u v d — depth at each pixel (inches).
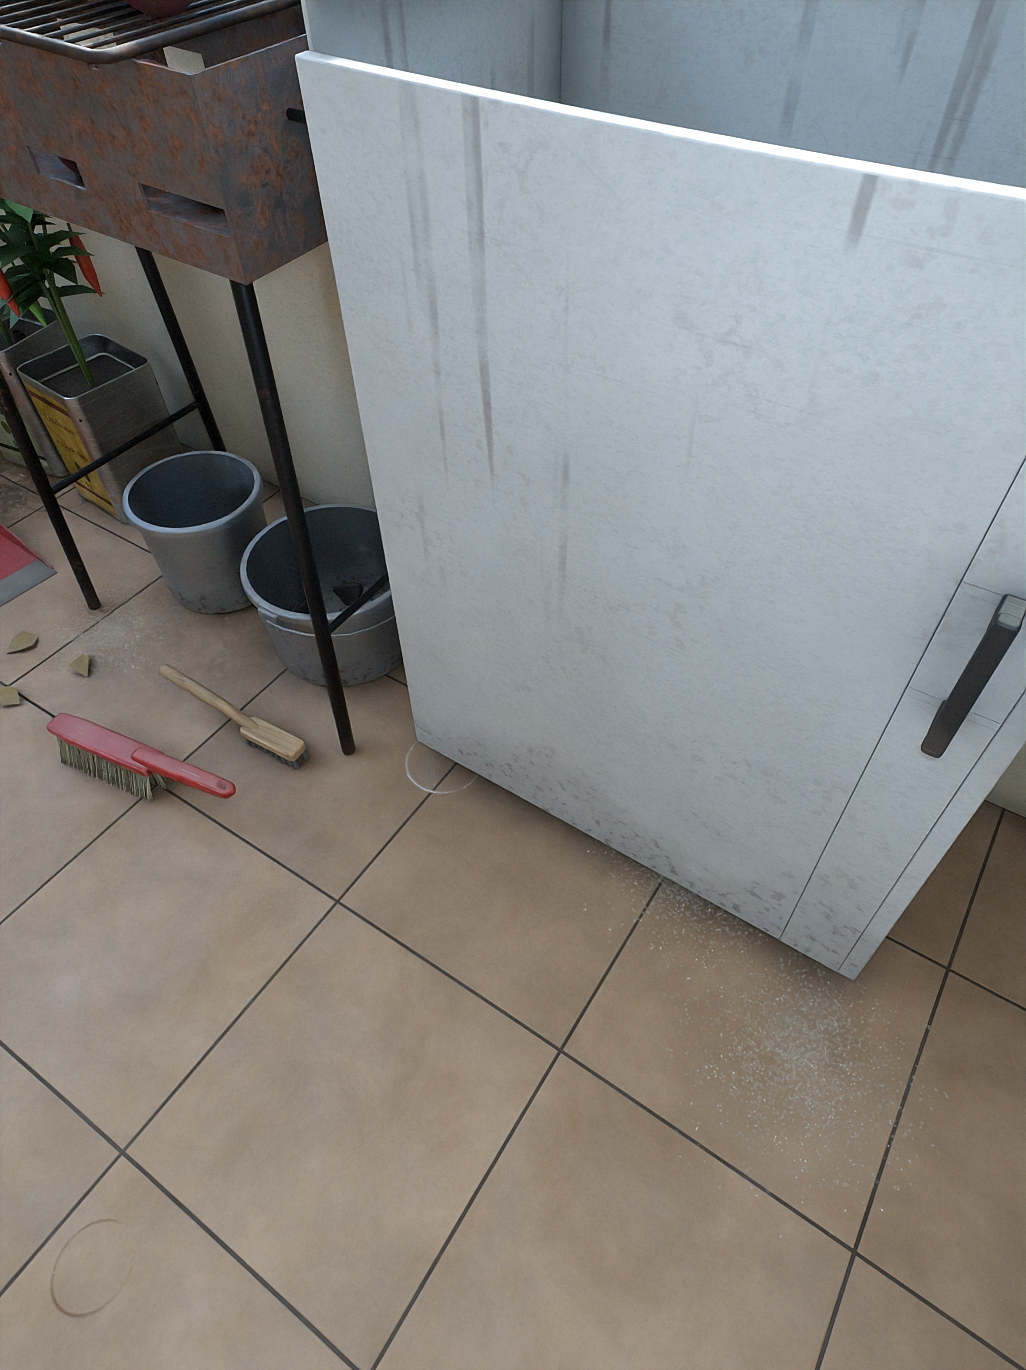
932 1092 33.42
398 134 21.00
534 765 37.24
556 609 29.37
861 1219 30.78
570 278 20.85
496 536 28.63
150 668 48.22
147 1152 32.45
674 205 18.37
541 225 20.39
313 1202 31.29
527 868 39.76
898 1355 28.44
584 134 18.49
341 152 22.26
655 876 39.39
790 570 22.80
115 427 52.24
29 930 38.22
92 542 55.36
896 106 25.53
